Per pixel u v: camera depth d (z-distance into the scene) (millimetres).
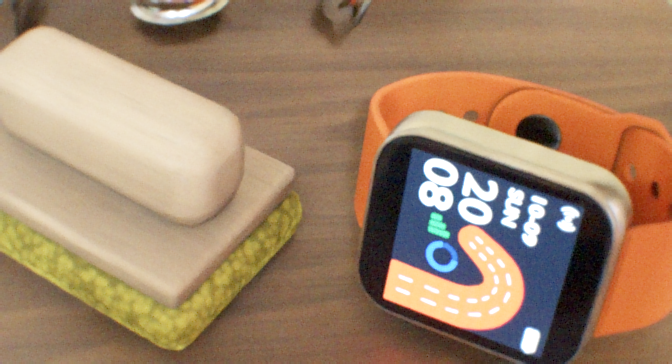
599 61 294
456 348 220
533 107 248
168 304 203
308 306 225
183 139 199
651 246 200
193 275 205
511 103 248
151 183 204
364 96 275
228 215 216
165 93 207
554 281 200
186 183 200
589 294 198
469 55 290
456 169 199
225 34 289
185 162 198
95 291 212
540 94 246
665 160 232
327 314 224
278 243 228
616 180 197
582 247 195
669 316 230
